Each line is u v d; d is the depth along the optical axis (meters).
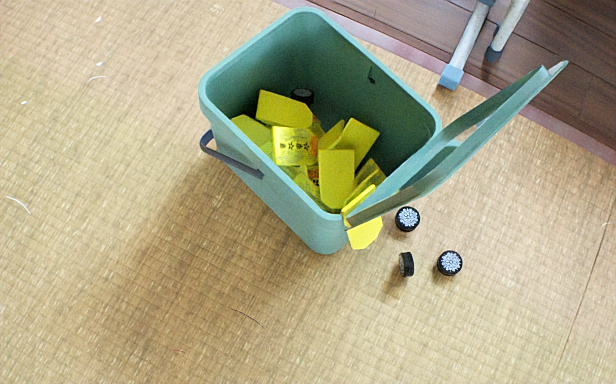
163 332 0.916
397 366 0.909
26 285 0.929
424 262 0.952
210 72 0.816
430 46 1.055
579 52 1.065
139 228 0.957
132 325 0.917
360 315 0.929
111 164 0.985
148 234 0.955
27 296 0.925
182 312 0.924
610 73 1.056
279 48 0.894
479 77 1.042
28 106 1.010
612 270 0.955
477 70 1.045
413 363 0.911
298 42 0.910
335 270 0.946
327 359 0.910
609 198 0.989
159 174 0.982
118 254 0.946
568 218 0.977
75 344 0.907
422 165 0.707
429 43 1.057
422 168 0.684
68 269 0.938
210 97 0.858
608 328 0.929
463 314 0.932
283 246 0.954
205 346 0.912
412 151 0.901
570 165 1.003
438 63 1.046
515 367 0.911
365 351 0.914
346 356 0.912
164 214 0.964
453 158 0.543
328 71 0.929
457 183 0.988
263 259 0.948
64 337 0.910
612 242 0.968
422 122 0.839
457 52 1.030
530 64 1.053
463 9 1.080
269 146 0.903
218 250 0.951
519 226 0.971
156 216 0.963
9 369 0.894
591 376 0.908
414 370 0.908
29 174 0.978
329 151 0.902
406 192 0.572
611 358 0.916
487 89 1.035
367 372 0.906
